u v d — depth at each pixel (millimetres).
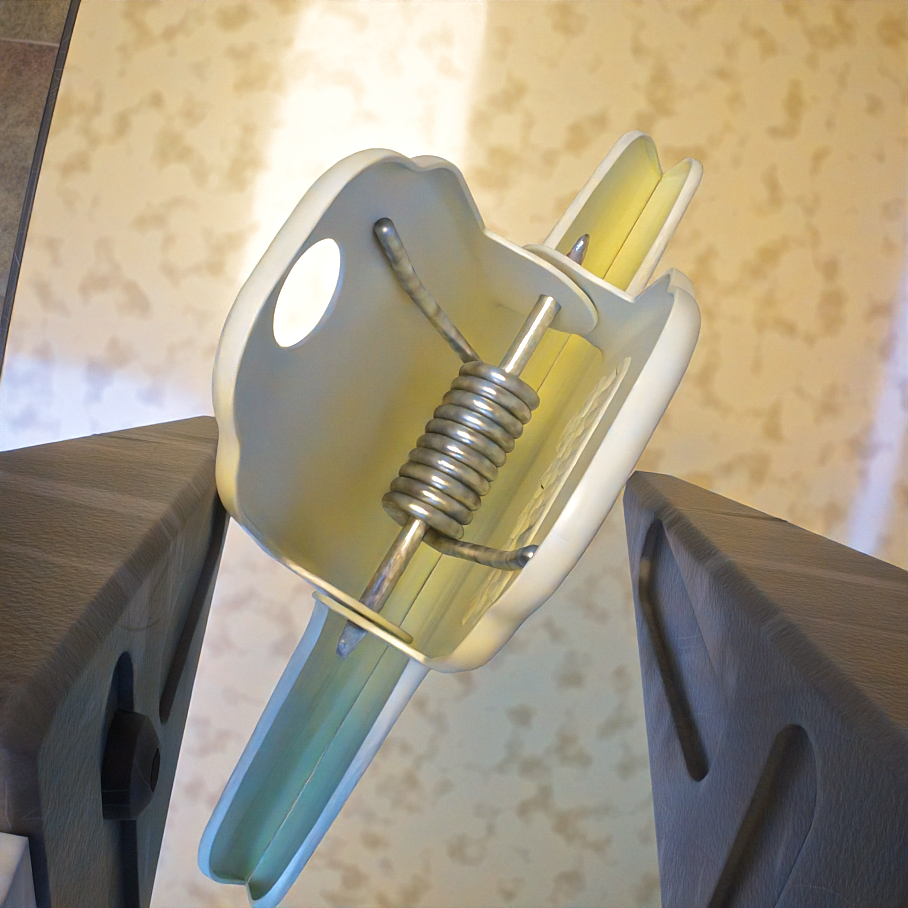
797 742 55
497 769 265
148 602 56
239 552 264
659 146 252
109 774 52
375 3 253
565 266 91
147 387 262
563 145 253
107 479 69
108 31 256
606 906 267
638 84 251
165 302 260
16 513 59
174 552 63
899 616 62
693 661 74
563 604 261
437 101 254
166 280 260
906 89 248
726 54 250
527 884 267
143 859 62
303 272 258
